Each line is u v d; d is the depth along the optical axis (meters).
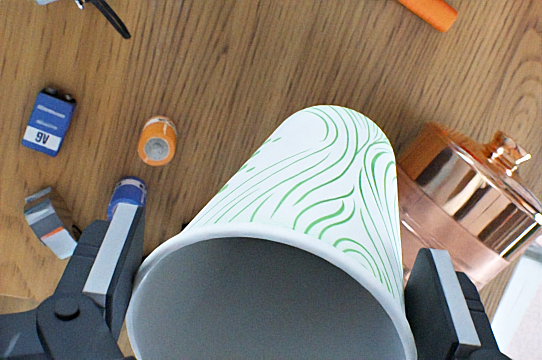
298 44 0.475
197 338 0.200
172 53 0.466
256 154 0.213
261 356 0.208
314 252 0.144
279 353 0.210
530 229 0.421
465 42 0.489
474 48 0.491
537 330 1.517
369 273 0.146
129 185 0.473
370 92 0.493
